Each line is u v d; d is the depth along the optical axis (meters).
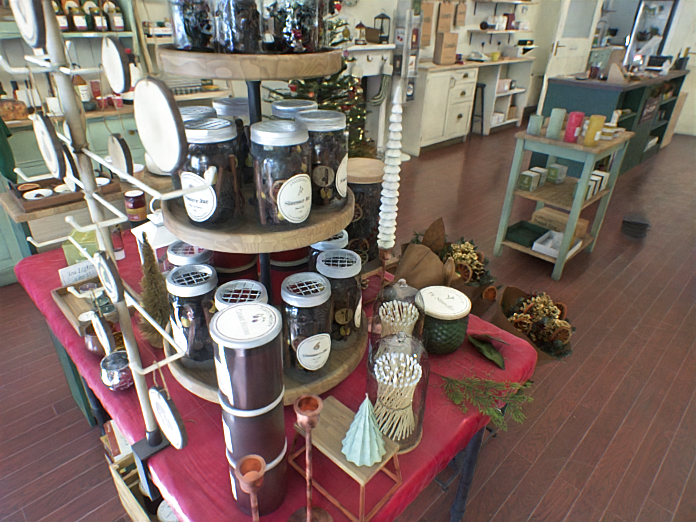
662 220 3.577
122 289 0.481
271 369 0.541
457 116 5.233
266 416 0.570
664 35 8.588
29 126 2.293
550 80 3.923
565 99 3.896
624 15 9.467
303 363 0.739
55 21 0.458
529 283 2.681
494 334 1.047
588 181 2.421
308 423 0.519
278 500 0.662
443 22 4.922
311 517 0.625
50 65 0.470
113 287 0.482
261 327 0.529
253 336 0.514
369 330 1.045
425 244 1.130
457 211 3.622
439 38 4.697
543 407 1.836
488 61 5.285
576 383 1.961
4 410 1.747
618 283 2.710
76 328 1.005
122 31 2.712
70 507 1.420
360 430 0.627
